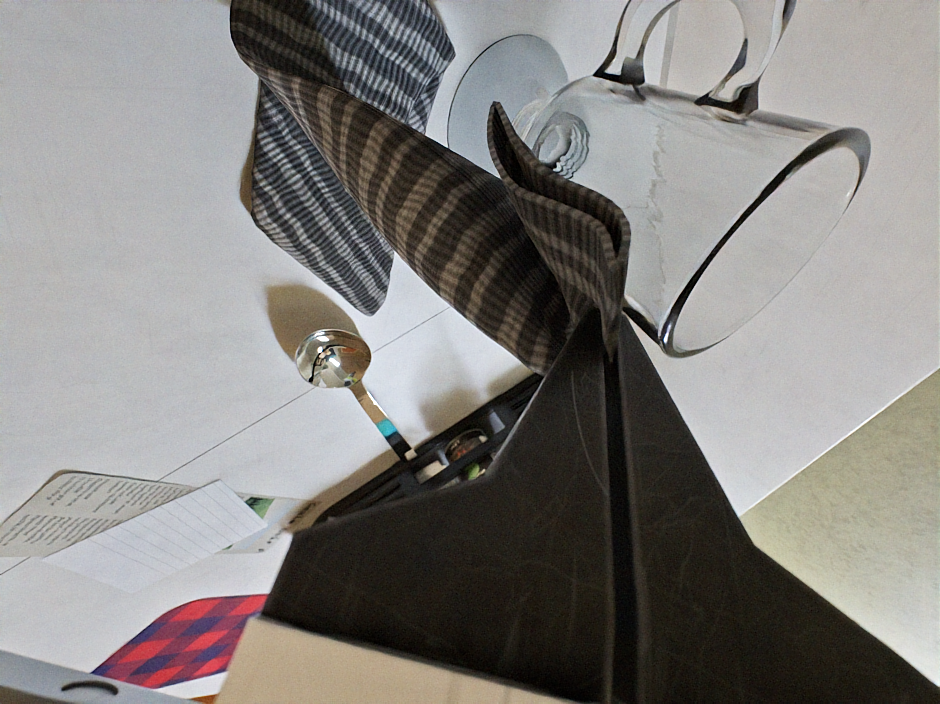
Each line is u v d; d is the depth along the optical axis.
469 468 0.345
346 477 0.331
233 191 0.158
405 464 0.352
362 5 0.135
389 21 0.141
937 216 0.162
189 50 0.127
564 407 0.064
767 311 0.259
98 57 0.119
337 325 0.227
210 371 0.204
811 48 0.168
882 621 0.354
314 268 0.184
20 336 0.153
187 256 0.165
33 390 0.167
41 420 0.176
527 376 0.381
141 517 0.242
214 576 0.324
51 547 0.222
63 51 0.114
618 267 0.059
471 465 0.343
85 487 0.209
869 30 0.151
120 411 0.193
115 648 0.317
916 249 0.174
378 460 0.340
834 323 0.224
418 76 0.159
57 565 0.232
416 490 0.336
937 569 0.276
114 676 0.341
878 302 0.199
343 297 0.205
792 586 0.050
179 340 0.185
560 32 0.185
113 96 0.125
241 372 0.214
